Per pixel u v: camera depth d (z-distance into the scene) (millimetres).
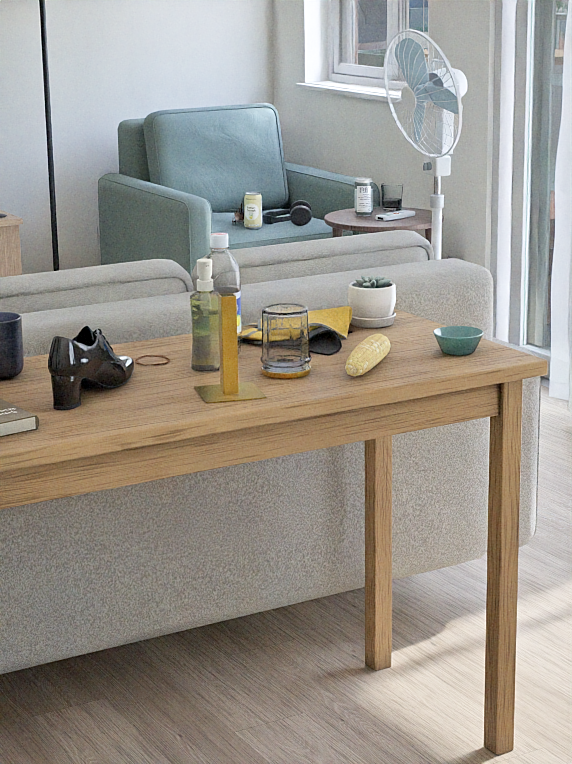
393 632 3559
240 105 6273
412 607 3689
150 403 2598
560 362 5450
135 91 6484
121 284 3211
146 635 3203
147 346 2960
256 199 5839
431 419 2780
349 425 2698
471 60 5559
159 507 3143
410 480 3432
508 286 5682
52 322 2984
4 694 3296
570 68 4891
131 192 6023
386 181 6137
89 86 6383
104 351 2648
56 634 3095
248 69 6710
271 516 3277
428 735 3100
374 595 3327
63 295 3148
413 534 3469
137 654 3470
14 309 3099
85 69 6359
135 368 2811
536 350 5570
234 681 3337
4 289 3094
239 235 5800
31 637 3070
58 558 3060
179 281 3274
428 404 2770
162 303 3122
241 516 3242
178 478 3150
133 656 3460
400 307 3319
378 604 3334
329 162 6482
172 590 3201
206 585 3238
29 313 3058
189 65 6575
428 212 5769
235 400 2601
